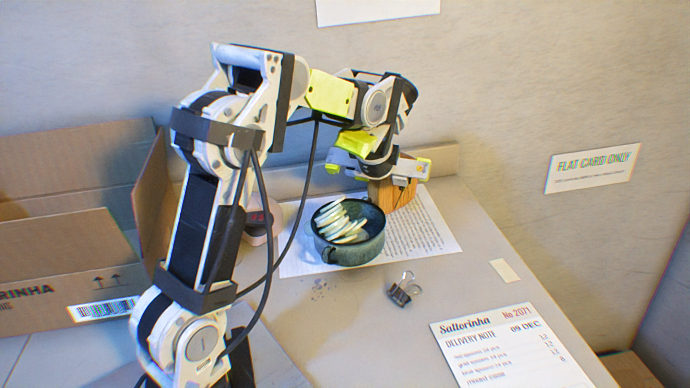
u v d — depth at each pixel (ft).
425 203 2.703
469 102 2.761
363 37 2.451
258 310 1.354
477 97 2.751
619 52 2.728
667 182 3.376
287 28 2.367
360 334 1.922
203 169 1.294
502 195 3.199
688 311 3.743
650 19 2.640
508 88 2.749
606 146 3.103
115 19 2.219
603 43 2.680
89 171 2.478
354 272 2.250
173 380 1.472
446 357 1.779
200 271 1.337
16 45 2.212
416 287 2.129
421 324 1.941
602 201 3.379
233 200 1.259
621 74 2.813
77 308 2.023
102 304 2.032
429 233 2.459
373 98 1.695
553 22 2.564
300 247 2.446
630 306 4.160
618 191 3.349
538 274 3.715
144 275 1.979
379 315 2.002
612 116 2.975
